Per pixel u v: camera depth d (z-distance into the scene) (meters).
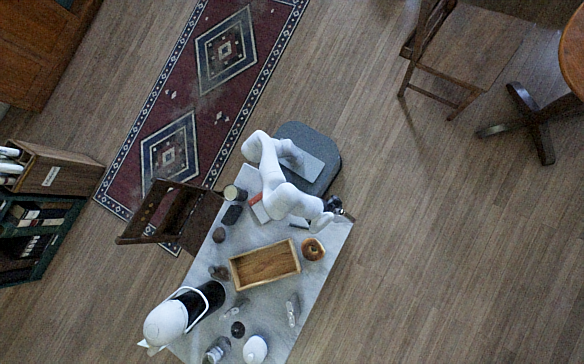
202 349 1.113
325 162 1.544
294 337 1.030
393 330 1.575
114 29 2.588
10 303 2.320
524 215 1.513
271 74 2.070
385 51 1.876
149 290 2.023
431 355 1.511
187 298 0.921
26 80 2.432
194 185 1.489
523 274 1.471
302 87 1.990
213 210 1.495
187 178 2.101
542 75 1.611
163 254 2.046
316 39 2.029
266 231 1.130
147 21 2.501
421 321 1.548
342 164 1.817
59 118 2.568
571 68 0.938
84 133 2.461
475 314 1.492
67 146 2.483
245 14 2.230
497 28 1.283
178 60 2.327
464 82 1.281
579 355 1.372
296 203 0.632
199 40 2.306
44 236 2.155
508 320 1.454
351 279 1.679
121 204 2.218
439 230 1.603
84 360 2.056
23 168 1.849
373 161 1.769
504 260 1.500
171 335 0.804
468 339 1.482
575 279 1.419
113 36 2.577
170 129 2.223
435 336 1.520
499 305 1.473
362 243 1.699
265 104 2.044
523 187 1.536
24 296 2.298
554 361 1.389
